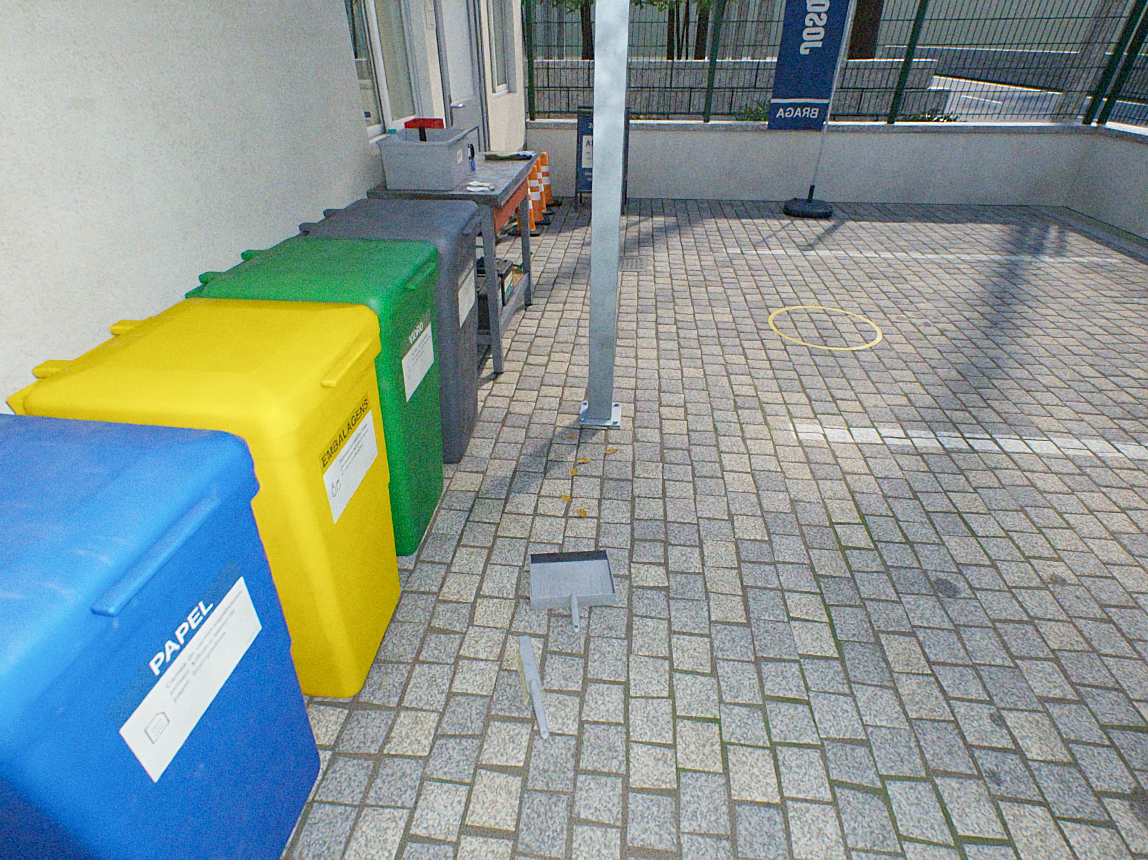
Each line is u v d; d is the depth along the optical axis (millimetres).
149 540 682
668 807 1244
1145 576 1776
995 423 2472
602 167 1930
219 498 789
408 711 1421
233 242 1616
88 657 620
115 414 918
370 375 1272
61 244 1133
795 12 4687
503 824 1216
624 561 1824
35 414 933
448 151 2312
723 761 1325
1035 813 1237
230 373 962
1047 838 1199
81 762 645
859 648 1563
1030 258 4298
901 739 1362
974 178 5548
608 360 2322
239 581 885
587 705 1433
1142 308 3504
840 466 2234
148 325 1136
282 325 1122
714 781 1284
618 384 2754
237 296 1318
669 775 1294
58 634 579
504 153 3003
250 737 977
